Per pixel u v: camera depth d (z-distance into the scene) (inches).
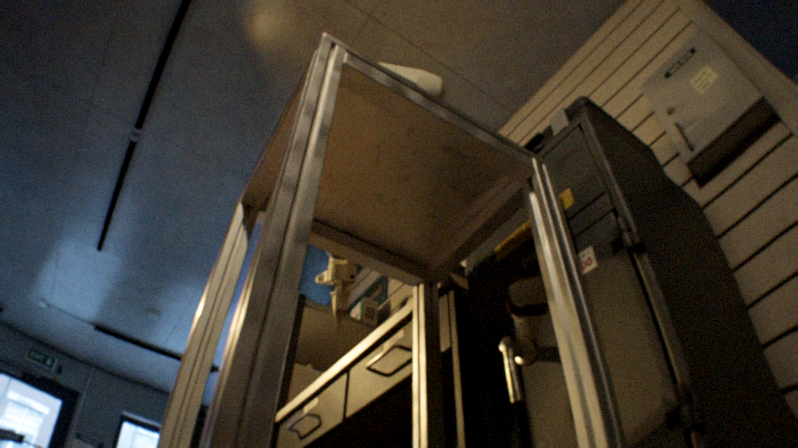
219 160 113.44
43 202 124.55
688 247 33.87
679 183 48.88
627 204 31.03
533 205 32.77
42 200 124.03
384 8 87.87
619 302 28.29
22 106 102.53
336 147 34.92
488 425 33.33
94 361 184.80
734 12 82.26
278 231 18.38
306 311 82.41
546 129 46.19
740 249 39.84
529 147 47.03
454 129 31.79
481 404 34.69
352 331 86.22
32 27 88.77
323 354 91.99
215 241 132.98
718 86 44.35
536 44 91.49
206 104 103.03
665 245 30.87
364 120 33.27
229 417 13.45
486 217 37.49
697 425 20.73
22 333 175.44
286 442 61.31
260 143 109.68
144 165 115.11
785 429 26.99
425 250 42.23
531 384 31.49
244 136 108.50
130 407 187.47
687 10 55.84
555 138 40.15
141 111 102.62
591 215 33.14
